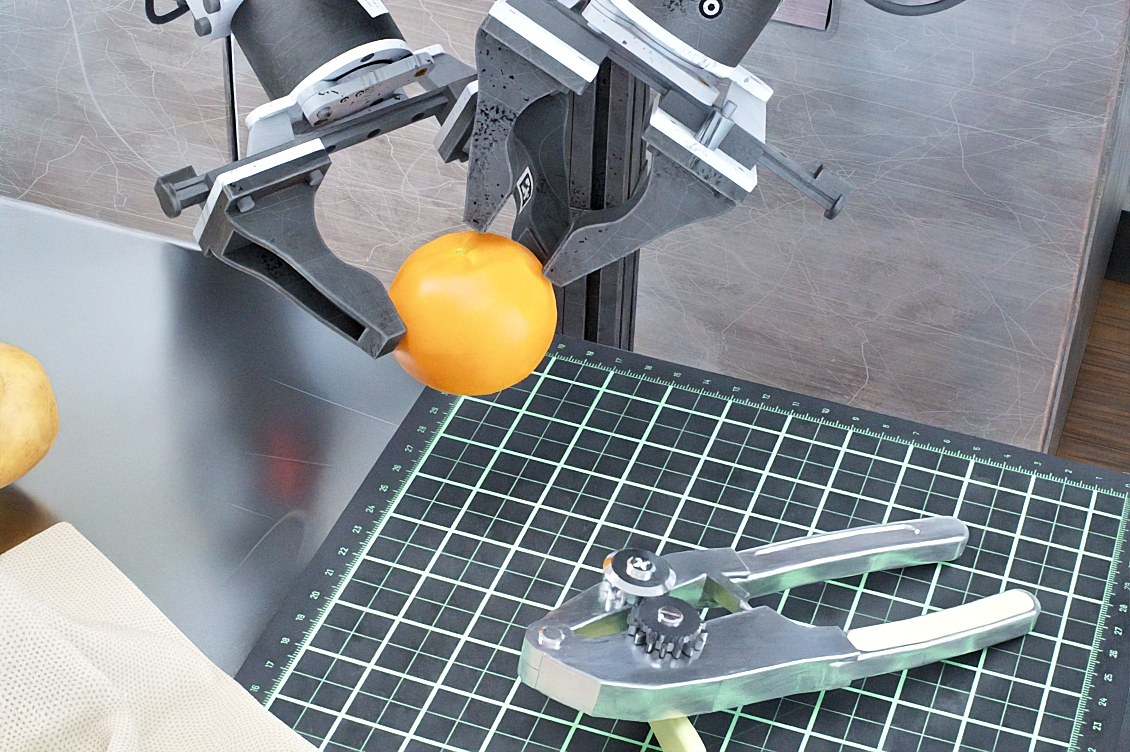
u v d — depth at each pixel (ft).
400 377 2.897
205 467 2.736
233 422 2.809
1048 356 5.713
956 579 2.609
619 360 2.931
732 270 5.920
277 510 2.677
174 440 2.776
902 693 2.454
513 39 2.426
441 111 2.702
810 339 5.961
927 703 2.442
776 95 5.552
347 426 2.811
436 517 2.667
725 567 2.459
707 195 2.497
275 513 2.672
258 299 3.025
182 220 6.530
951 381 5.873
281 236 2.490
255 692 2.419
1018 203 5.478
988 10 5.195
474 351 2.509
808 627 2.396
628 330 4.296
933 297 5.737
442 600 2.551
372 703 2.414
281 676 2.441
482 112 2.491
